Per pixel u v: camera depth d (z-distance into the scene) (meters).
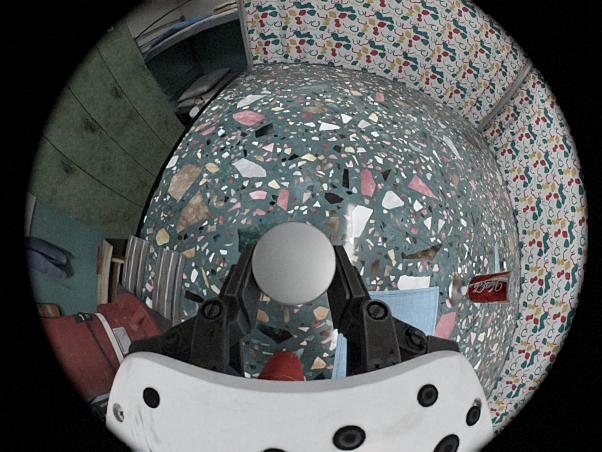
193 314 0.216
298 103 0.362
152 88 0.577
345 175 0.294
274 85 0.399
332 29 0.294
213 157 0.305
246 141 0.317
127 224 0.814
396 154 0.318
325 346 0.212
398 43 0.276
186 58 0.889
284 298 0.068
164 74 0.775
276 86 0.396
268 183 0.286
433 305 0.226
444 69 0.286
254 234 0.259
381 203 0.280
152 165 0.975
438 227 0.271
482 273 0.240
